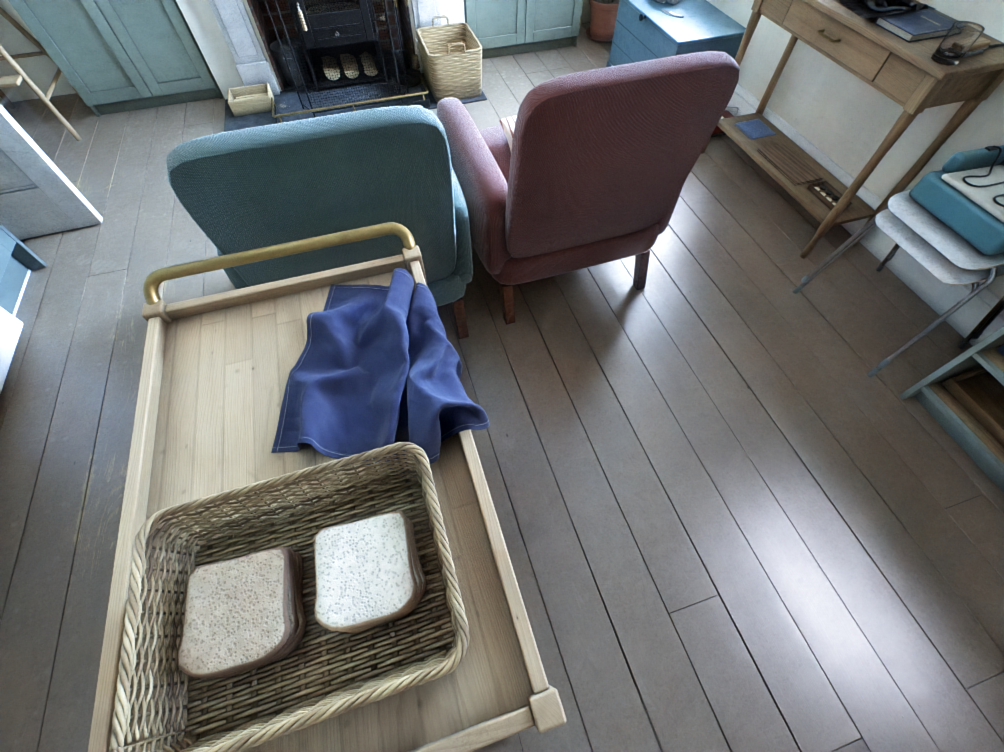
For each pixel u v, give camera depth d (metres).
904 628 1.278
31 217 2.088
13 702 1.189
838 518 1.445
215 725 0.478
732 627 1.280
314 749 0.472
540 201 1.358
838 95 2.087
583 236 1.596
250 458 0.647
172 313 0.776
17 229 2.108
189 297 1.960
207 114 2.774
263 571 0.508
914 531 1.422
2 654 1.247
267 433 0.668
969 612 1.300
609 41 3.306
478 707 0.491
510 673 0.508
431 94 2.881
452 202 1.254
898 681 1.211
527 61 3.147
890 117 1.907
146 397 0.677
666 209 1.647
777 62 2.338
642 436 1.601
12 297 1.917
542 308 1.924
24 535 1.420
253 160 0.961
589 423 1.629
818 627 1.280
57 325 1.877
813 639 1.264
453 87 2.768
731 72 1.171
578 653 1.247
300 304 0.805
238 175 0.976
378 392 0.687
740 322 1.881
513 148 1.208
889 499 1.478
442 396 0.651
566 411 1.655
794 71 2.262
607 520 1.442
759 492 1.491
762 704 1.184
